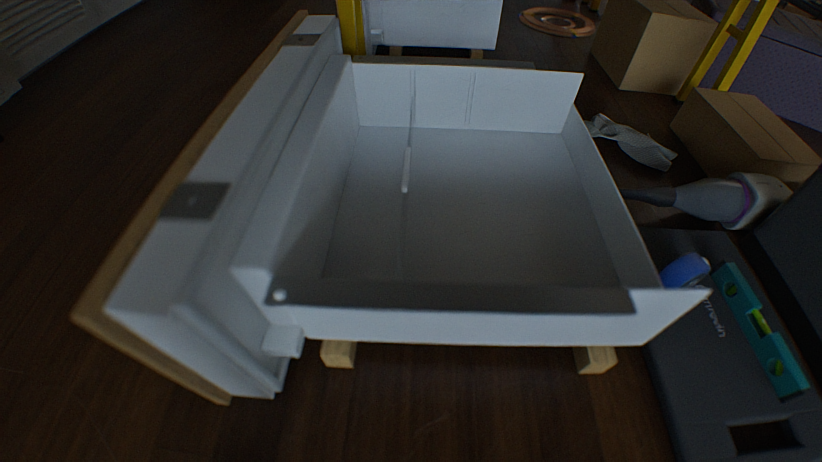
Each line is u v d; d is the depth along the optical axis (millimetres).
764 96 1004
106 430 394
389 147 713
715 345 475
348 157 660
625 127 833
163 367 311
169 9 1470
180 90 958
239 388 401
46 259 559
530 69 651
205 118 861
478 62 659
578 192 639
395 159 688
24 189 675
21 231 597
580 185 652
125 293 253
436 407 442
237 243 344
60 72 1060
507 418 435
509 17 1441
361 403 442
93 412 406
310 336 444
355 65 655
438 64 650
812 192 490
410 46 1184
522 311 317
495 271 520
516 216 595
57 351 454
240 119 412
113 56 1131
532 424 431
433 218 588
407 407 441
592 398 453
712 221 682
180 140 798
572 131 700
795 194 522
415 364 479
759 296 531
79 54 1158
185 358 320
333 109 536
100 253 575
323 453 401
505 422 432
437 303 321
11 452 358
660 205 637
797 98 955
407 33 1071
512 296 327
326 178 515
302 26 622
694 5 1152
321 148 483
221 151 370
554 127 750
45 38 1094
